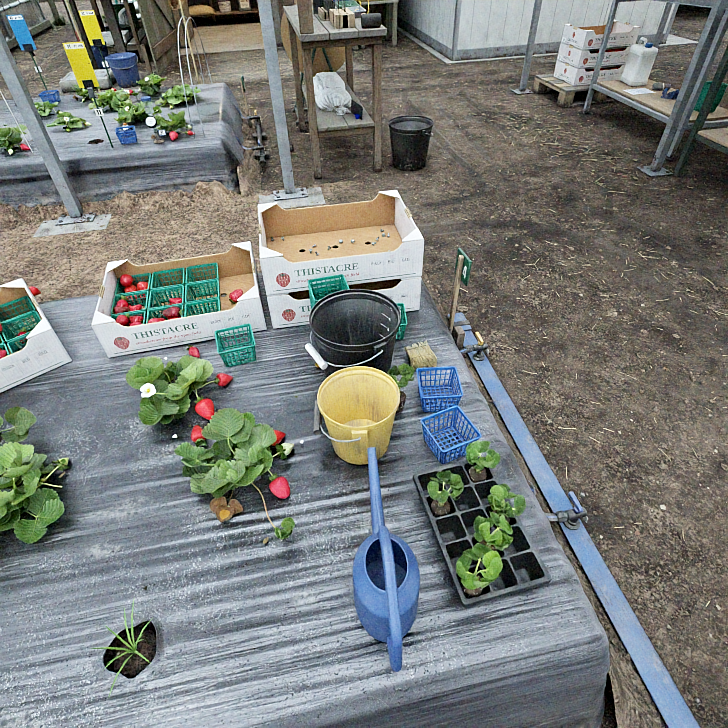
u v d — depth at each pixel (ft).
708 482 4.480
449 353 4.450
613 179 9.450
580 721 2.955
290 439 3.772
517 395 5.352
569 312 6.407
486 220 8.373
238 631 2.769
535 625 2.752
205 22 25.135
